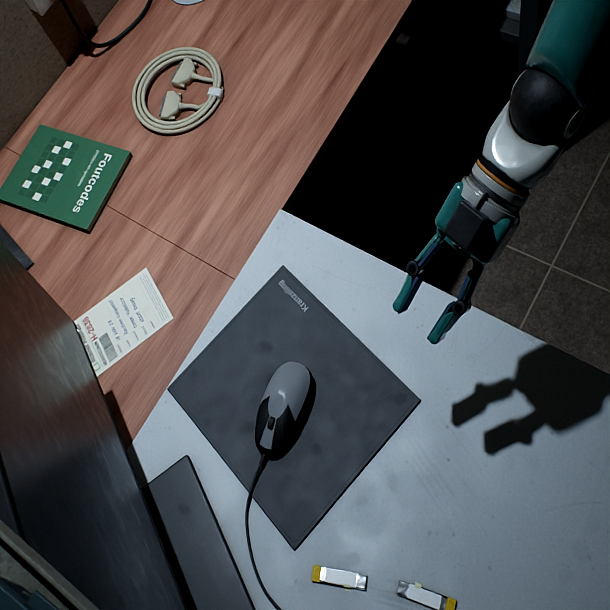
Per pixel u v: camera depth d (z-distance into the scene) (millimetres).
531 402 973
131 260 1246
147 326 1181
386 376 1030
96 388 958
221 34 1426
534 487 928
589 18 678
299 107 1304
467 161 2035
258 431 1014
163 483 1031
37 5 1349
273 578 953
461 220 769
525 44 1633
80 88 1451
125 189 1316
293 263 1148
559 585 877
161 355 1154
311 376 1038
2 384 640
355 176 2094
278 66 1357
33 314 853
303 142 1269
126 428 1114
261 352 1091
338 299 1102
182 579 969
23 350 746
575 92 716
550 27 706
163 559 847
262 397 1059
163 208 1278
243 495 1008
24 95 1432
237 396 1069
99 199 1303
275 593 945
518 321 1806
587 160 1951
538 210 1921
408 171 2066
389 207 2024
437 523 935
